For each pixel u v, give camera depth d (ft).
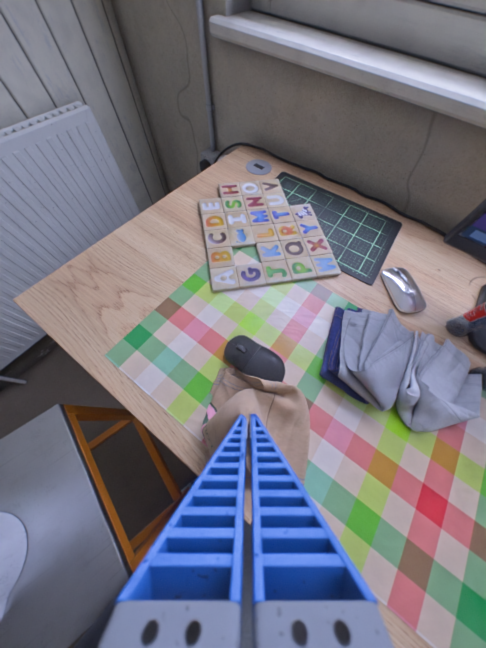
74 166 2.288
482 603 0.814
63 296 1.295
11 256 2.274
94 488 1.336
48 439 1.419
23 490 1.299
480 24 1.220
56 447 1.402
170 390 1.091
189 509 0.295
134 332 1.216
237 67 1.815
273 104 1.857
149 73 2.338
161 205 1.682
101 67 2.220
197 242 1.535
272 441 0.445
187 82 2.162
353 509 0.920
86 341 1.183
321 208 1.750
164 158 3.202
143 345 1.186
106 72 2.271
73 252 2.768
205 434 0.865
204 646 0.175
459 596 0.819
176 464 2.975
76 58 2.050
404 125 1.481
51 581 1.141
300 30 1.560
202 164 2.520
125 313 1.267
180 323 1.254
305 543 0.261
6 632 1.058
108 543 1.217
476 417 1.013
